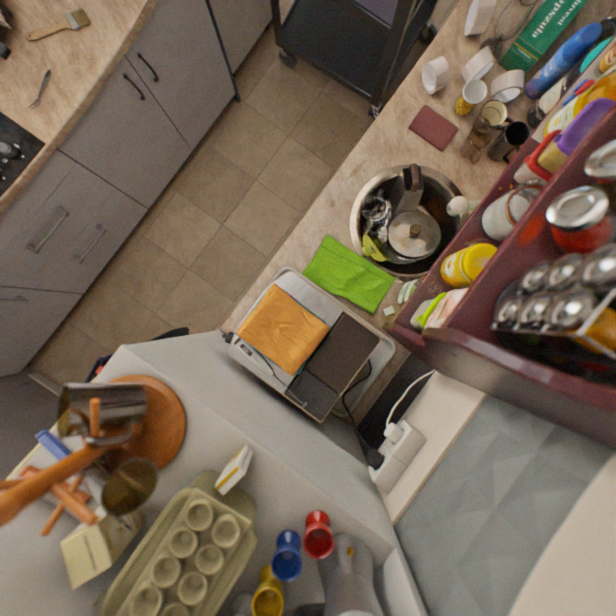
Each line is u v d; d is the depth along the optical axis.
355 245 1.359
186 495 0.540
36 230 1.577
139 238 2.276
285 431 0.813
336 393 0.987
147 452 0.632
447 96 1.373
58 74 1.363
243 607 0.634
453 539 0.584
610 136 0.573
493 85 1.319
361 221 1.503
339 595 0.527
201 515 0.536
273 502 0.650
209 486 0.589
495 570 0.491
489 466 0.611
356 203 1.362
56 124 1.360
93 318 2.266
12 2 1.364
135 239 2.276
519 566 0.473
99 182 1.699
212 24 1.705
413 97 1.372
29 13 1.365
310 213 1.363
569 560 0.430
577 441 0.502
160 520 0.539
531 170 0.840
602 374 0.472
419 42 2.308
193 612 0.534
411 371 1.224
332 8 2.110
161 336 1.005
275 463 0.651
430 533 0.642
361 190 1.363
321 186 2.290
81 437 0.635
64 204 1.610
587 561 0.418
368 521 0.672
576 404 0.367
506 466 0.582
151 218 2.278
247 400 0.831
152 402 0.633
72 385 2.259
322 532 0.624
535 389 0.423
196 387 0.702
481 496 0.594
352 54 2.107
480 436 0.686
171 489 0.649
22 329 1.921
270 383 0.987
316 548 0.610
